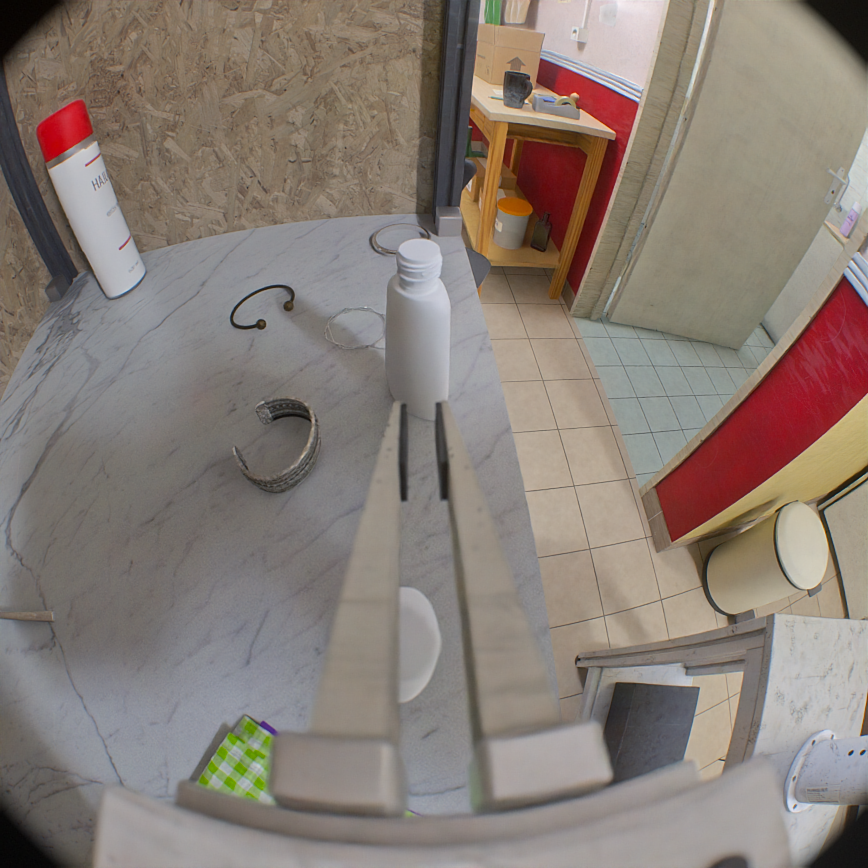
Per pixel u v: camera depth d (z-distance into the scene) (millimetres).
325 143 365
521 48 1052
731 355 1560
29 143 210
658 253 1242
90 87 199
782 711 264
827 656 289
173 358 330
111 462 271
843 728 221
